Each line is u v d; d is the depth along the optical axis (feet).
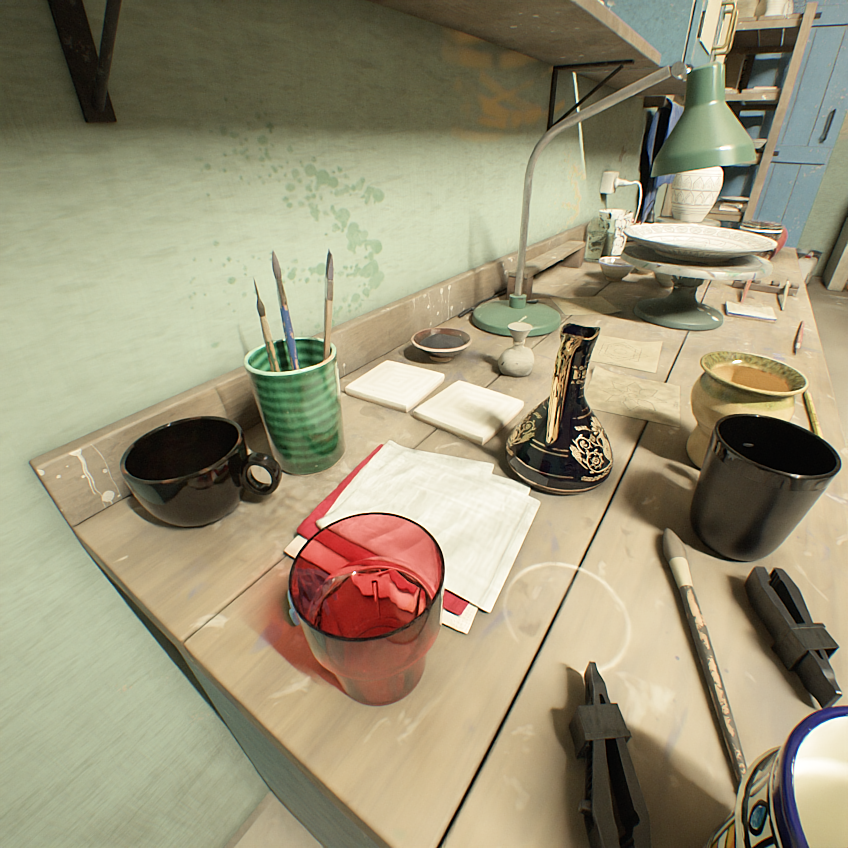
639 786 0.657
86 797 1.597
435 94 2.070
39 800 1.438
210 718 2.062
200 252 1.386
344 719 0.820
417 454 1.507
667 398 1.835
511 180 2.957
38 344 1.102
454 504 1.255
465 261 2.774
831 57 7.916
